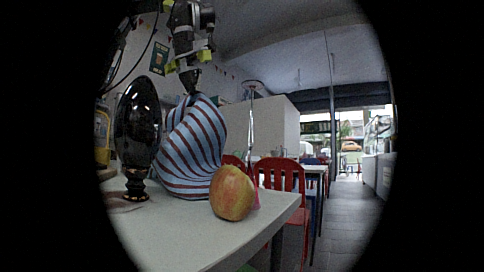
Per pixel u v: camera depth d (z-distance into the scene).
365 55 3.437
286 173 0.962
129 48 2.141
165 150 0.285
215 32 3.624
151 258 0.092
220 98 3.530
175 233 0.145
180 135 0.301
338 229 1.627
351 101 5.344
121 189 0.230
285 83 6.257
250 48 3.946
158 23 2.647
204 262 0.108
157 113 0.228
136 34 2.233
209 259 0.113
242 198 0.189
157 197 0.251
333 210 2.371
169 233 0.142
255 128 2.671
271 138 2.467
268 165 1.027
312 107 6.412
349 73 4.627
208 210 0.237
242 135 2.823
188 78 0.362
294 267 1.072
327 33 2.827
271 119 2.504
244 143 2.776
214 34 3.696
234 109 3.009
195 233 0.156
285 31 3.342
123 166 0.193
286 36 3.315
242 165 1.334
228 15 3.078
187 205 0.244
